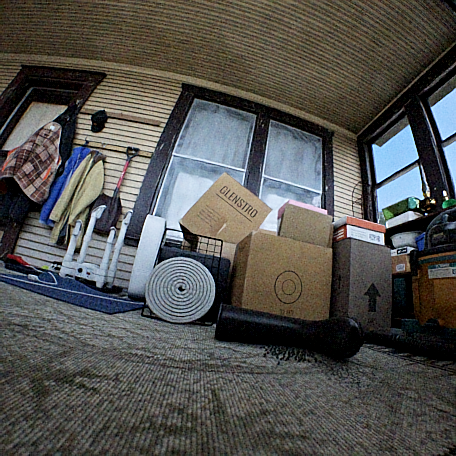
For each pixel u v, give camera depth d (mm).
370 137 2497
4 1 982
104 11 1345
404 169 1917
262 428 197
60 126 1475
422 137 1666
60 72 1692
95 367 252
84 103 1733
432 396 265
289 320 650
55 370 204
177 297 779
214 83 2252
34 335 275
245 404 249
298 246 928
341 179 2465
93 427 137
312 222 959
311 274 918
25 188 1207
